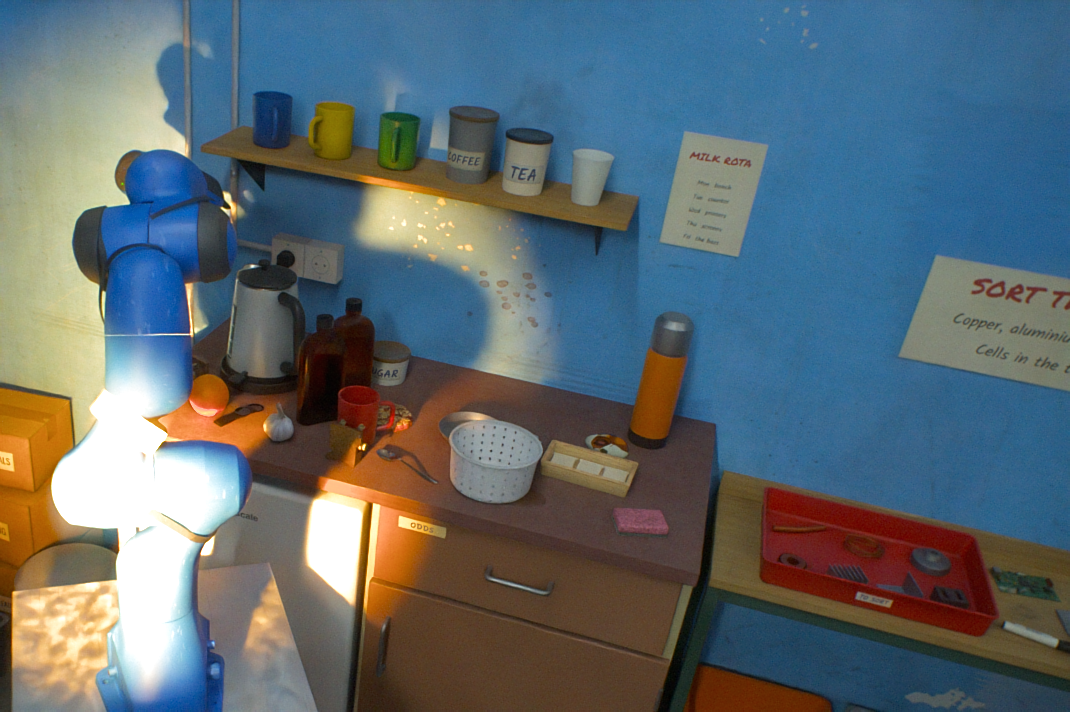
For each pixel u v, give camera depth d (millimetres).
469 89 1963
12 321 2576
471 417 2014
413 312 2218
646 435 1986
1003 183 1757
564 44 1873
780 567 1880
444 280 2161
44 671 1510
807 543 2034
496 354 2203
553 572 1764
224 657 1569
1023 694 2186
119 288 1287
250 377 2041
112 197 2320
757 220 1910
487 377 2205
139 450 1309
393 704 2025
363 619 1973
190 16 2068
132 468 1301
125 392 1294
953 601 1863
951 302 1867
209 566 2001
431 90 1987
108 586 1687
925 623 1847
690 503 1844
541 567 1767
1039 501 1988
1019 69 1675
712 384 2084
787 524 2087
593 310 2090
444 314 2197
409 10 1931
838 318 1946
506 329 2169
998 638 1833
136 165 1411
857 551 2026
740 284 1974
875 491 2081
